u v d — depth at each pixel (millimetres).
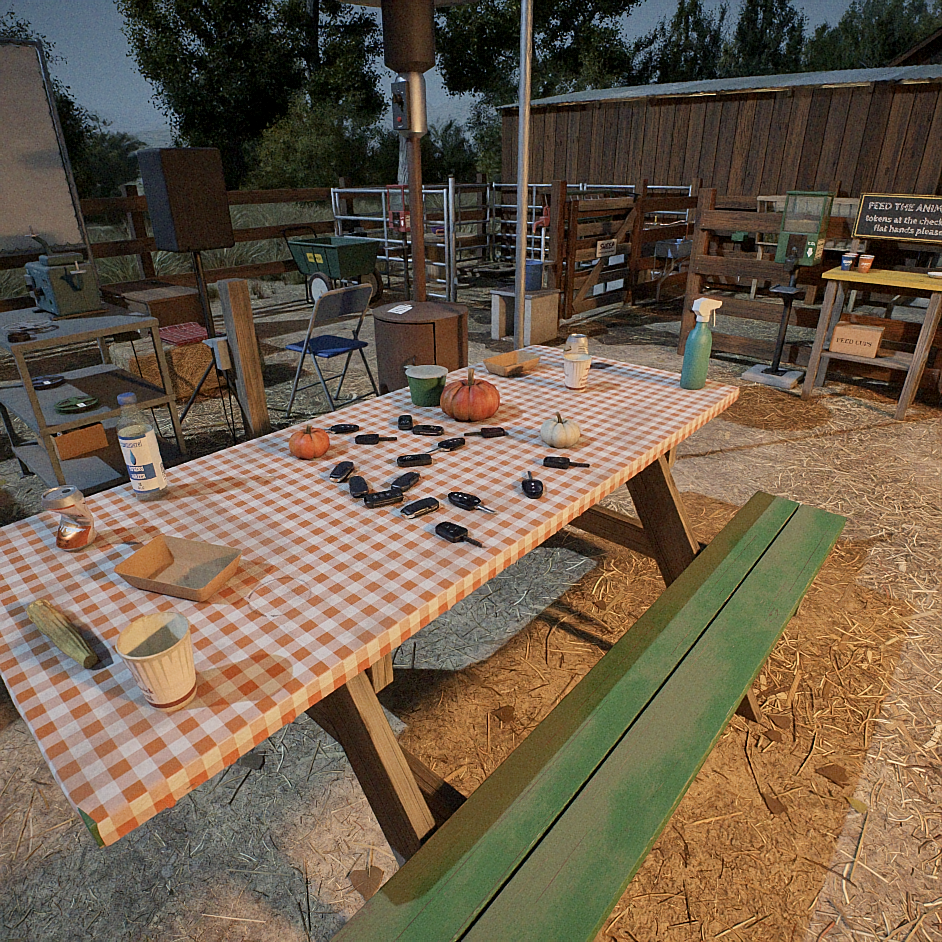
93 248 5454
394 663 1827
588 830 897
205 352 3988
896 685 1713
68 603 902
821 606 2037
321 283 6273
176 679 699
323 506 1163
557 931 773
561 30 37950
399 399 1703
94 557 1012
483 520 1111
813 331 5535
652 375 1882
